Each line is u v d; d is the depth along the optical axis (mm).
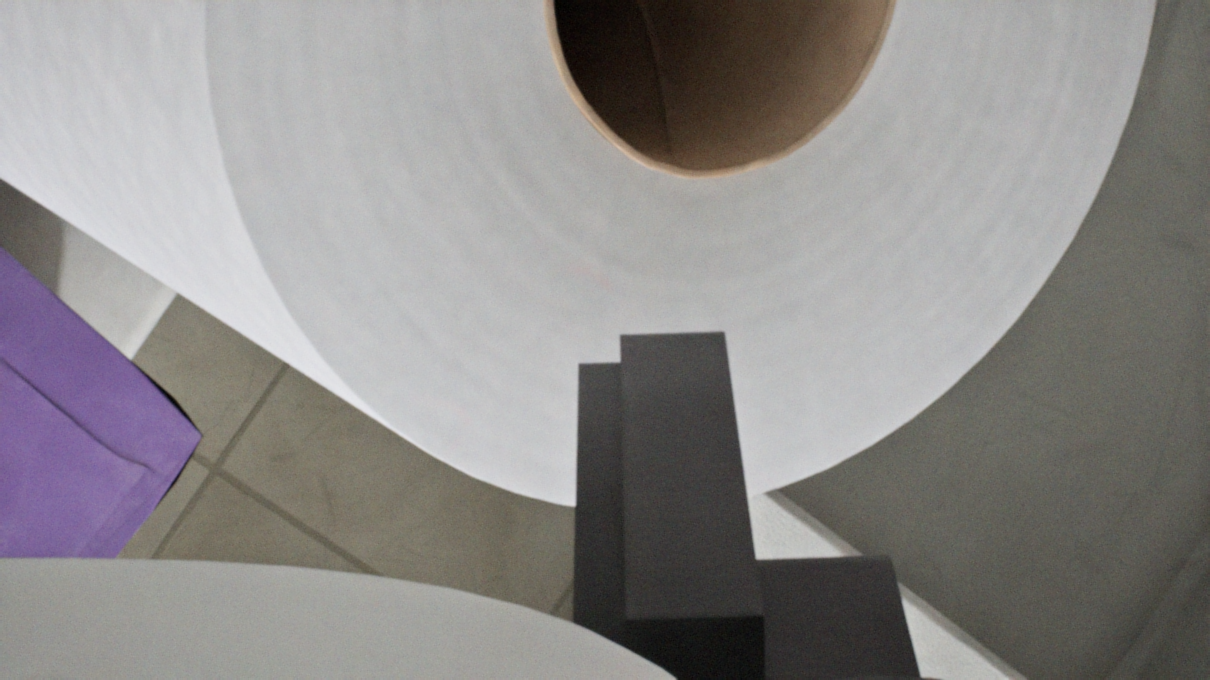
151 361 1572
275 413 1615
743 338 353
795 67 361
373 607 82
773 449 359
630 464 129
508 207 333
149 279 567
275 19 314
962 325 368
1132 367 1185
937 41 356
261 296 329
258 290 328
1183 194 1176
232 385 1598
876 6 353
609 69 386
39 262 555
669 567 117
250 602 83
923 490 1148
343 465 1643
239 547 1624
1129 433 1193
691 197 345
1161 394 1196
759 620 112
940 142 360
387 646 80
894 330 364
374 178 324
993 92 362
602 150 337
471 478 1685
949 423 1146
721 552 118
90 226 397
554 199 336
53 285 557
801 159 351
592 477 131
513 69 329
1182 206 1177
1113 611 1213
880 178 357
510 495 1700
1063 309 1160
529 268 337
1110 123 372
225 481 1610
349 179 323
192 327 1578
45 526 490
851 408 363
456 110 327
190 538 1608
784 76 362
